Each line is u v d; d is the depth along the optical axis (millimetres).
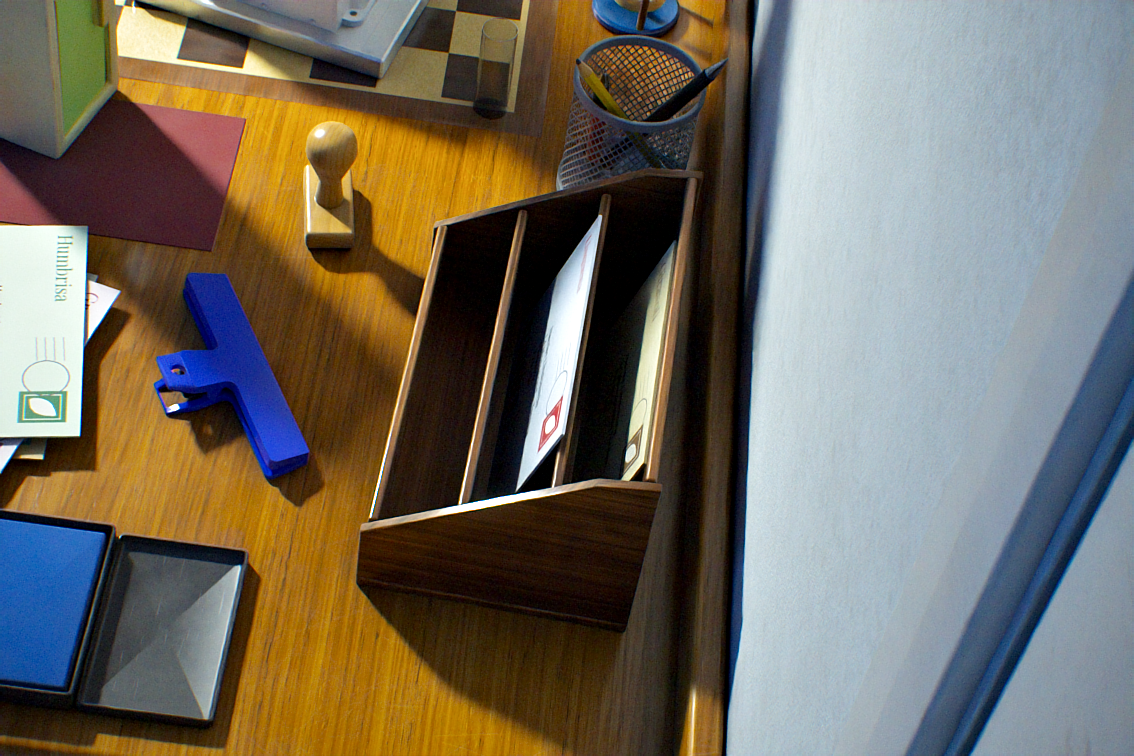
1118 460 516
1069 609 534
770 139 1265
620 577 1156
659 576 1222
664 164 1349
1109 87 557
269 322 1307
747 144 1384
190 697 1133
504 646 1180
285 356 1292
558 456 1135
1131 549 492
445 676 1164
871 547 787
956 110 745
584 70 1273
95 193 1356
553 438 1141
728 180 1347
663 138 1329
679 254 1204
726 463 1203
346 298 1327
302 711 1139
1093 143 511
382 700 1149
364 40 1451
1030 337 545
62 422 1225
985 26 717
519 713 1155
